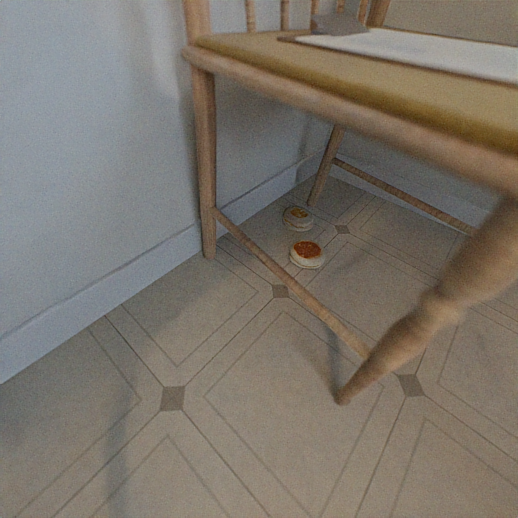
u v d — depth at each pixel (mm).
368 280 640
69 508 346
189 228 605
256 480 375
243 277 627
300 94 219
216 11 405
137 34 343
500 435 428
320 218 799
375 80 199
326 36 319
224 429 415
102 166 395
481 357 518
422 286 635
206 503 356
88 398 435
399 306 592
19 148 312
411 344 253
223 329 532
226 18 423
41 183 347
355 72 214
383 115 181
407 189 821
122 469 376
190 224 615
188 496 360
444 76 219
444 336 546
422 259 699
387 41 313
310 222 744
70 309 470
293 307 576
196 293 589
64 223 396
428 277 656
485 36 561
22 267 383
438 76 218
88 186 395
